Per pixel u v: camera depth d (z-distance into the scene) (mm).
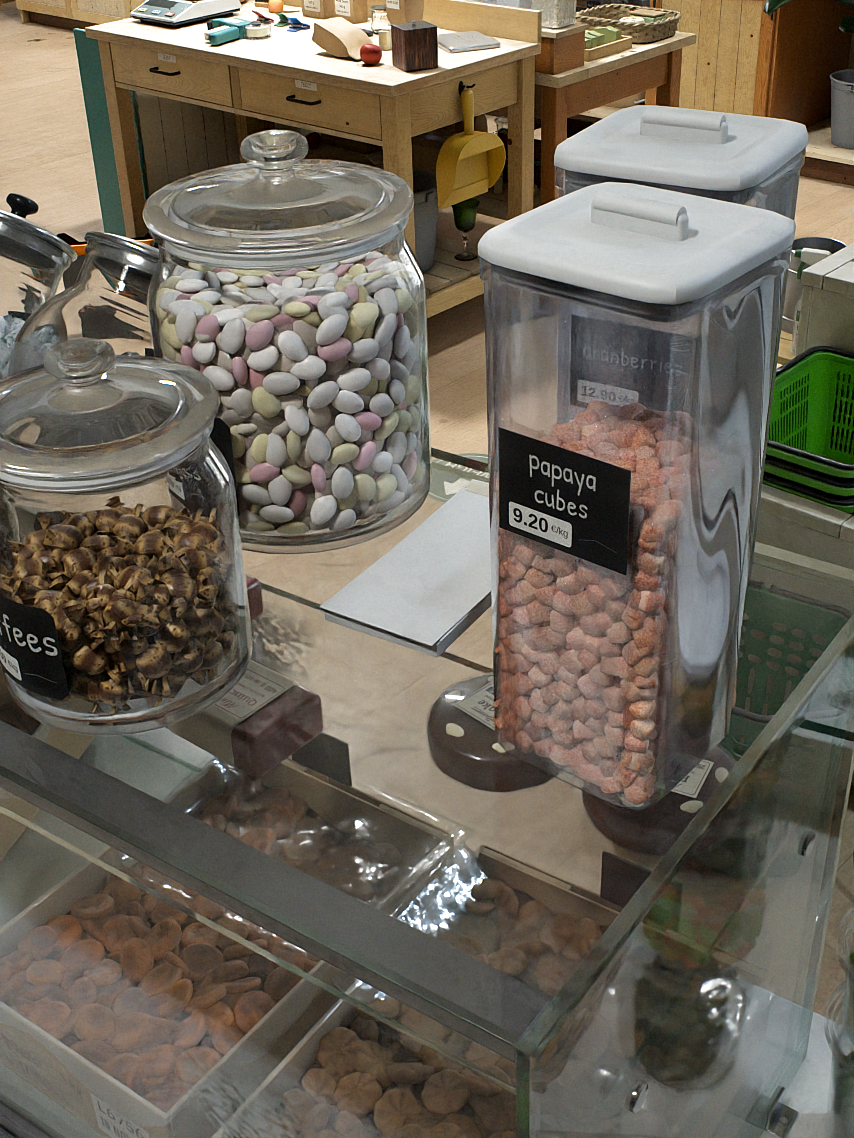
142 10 4689
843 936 2378
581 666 728
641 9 4777
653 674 702
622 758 735
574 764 759
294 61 4150
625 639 696
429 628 877
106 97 4807
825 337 2936
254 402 920
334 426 943
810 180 5903
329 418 937
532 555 715
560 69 4336
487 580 922
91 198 6021
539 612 728
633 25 4609
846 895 2458
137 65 4626
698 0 5878
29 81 7907
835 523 2474
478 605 902
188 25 4653
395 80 3908
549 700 751
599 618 703
